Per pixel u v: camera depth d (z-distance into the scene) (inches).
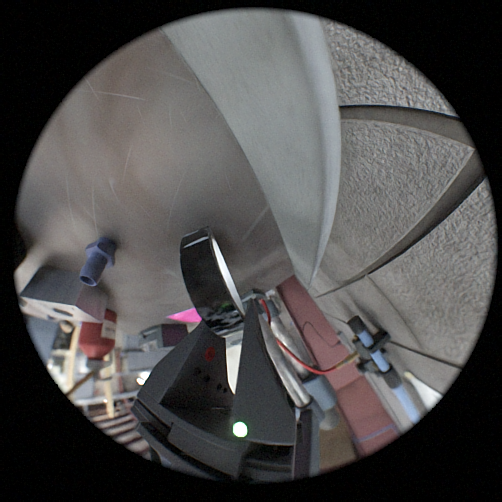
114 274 3.10
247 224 5.28
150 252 3.73
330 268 10.30
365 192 2.76
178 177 2.62
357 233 4.44
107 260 2.06
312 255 4.07
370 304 5.58
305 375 14.02
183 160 2.34
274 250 8.08
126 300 4.49
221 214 4.30
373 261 4.12
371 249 3.93
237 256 6.65
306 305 50.41
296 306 52.42
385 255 3.22
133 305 5.14
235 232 5.30
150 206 2.69
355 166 2.45
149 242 3.45
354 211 3.87
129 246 2.99
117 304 4.19
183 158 2.30
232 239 5.52
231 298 2.15
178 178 2.64
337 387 19.12
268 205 5.01
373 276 4.43
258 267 8.82
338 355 29.38
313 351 36.07
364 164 2.09
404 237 1.98
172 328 10.07
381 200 2.29
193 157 2.42
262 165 2.64
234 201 4.15
